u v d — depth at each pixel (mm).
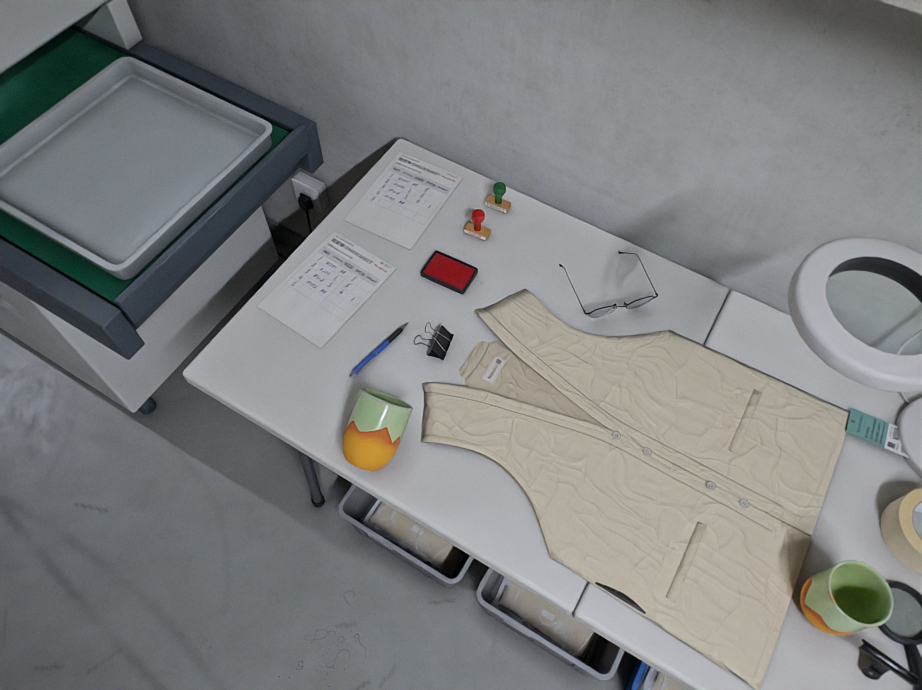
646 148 1196
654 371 1165
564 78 1177
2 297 1497
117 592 1667
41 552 1710
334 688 1574
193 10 1576
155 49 1551
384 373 1155
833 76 941
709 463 1084
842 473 1087
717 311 1240
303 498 1798
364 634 1634
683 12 983
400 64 1357
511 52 1194
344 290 1238
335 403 1125
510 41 1178
